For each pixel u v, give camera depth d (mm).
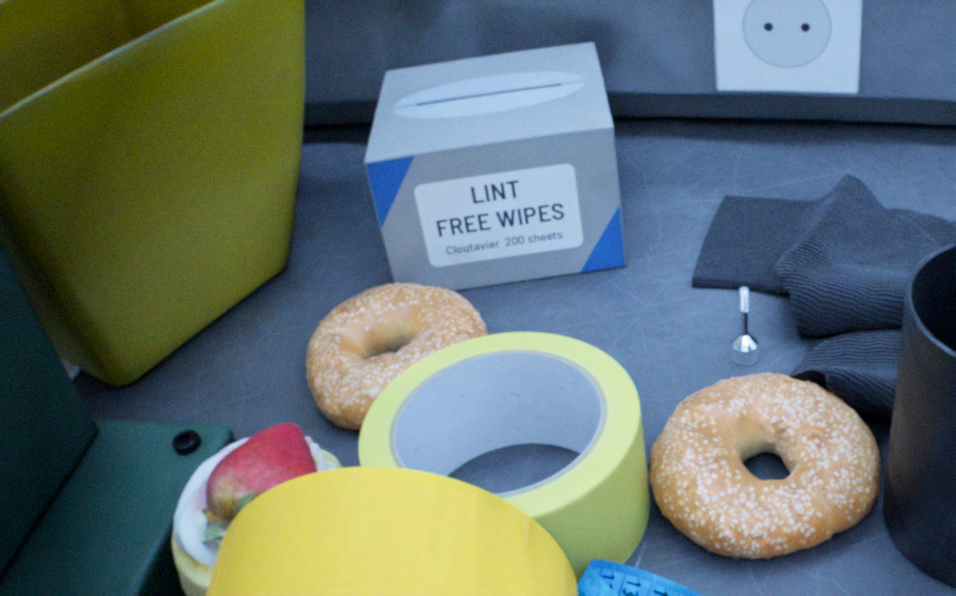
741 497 365
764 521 362
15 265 387
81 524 353
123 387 464
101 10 515
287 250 528
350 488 253
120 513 358
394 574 235
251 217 487
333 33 589
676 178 592
